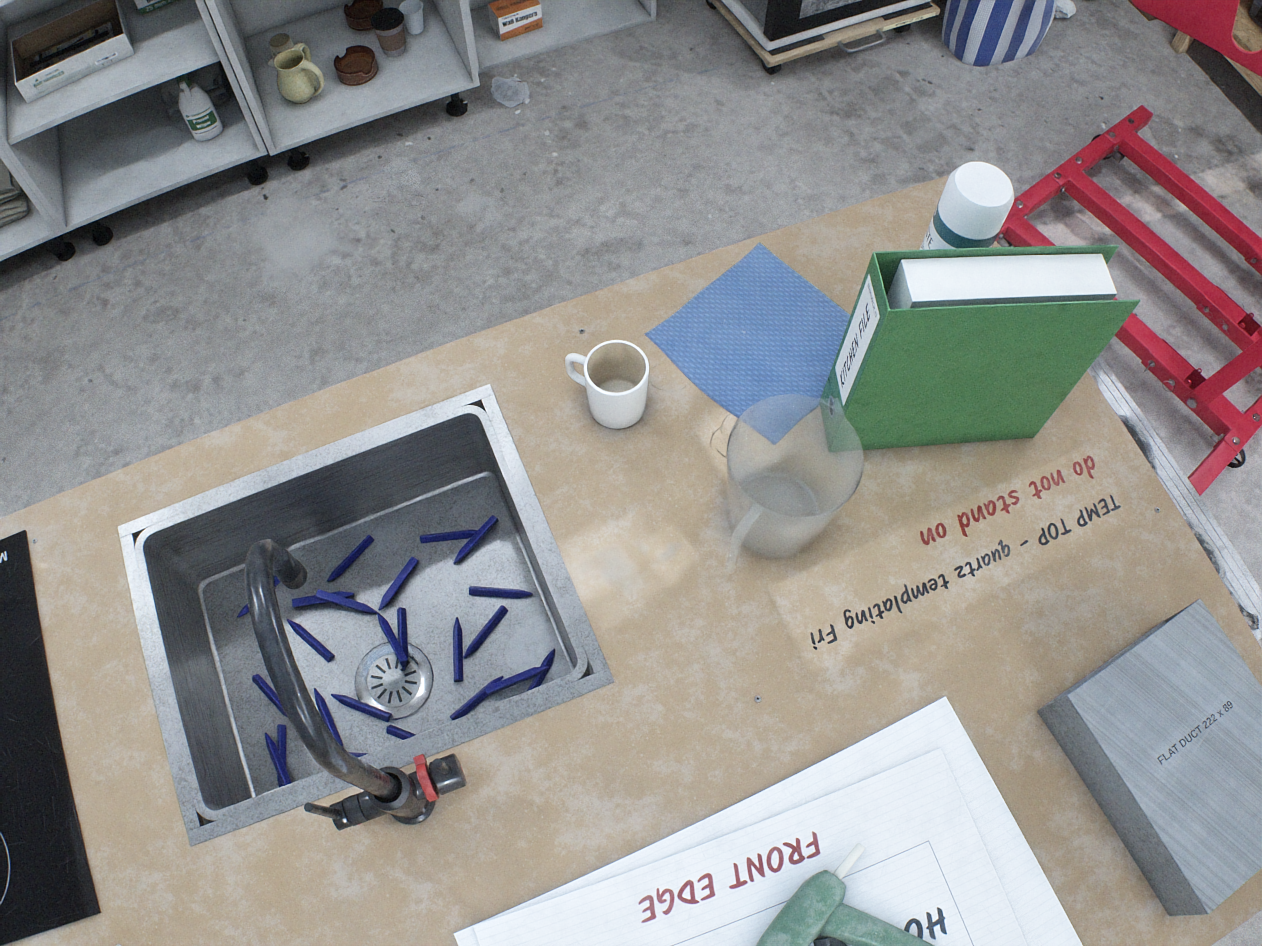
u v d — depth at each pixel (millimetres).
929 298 957
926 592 1149
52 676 1106
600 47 2794
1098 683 1009
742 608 1144
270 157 2625
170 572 1253
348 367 2323
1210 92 2761
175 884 1005
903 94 2712
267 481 1215
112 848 1020
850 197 2539
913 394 1101
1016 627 1129
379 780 874
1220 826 937
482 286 2420
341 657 1305
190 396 2294
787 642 1126
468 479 1415
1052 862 1012
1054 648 1117
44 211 2248
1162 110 2715
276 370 2322
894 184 2561
